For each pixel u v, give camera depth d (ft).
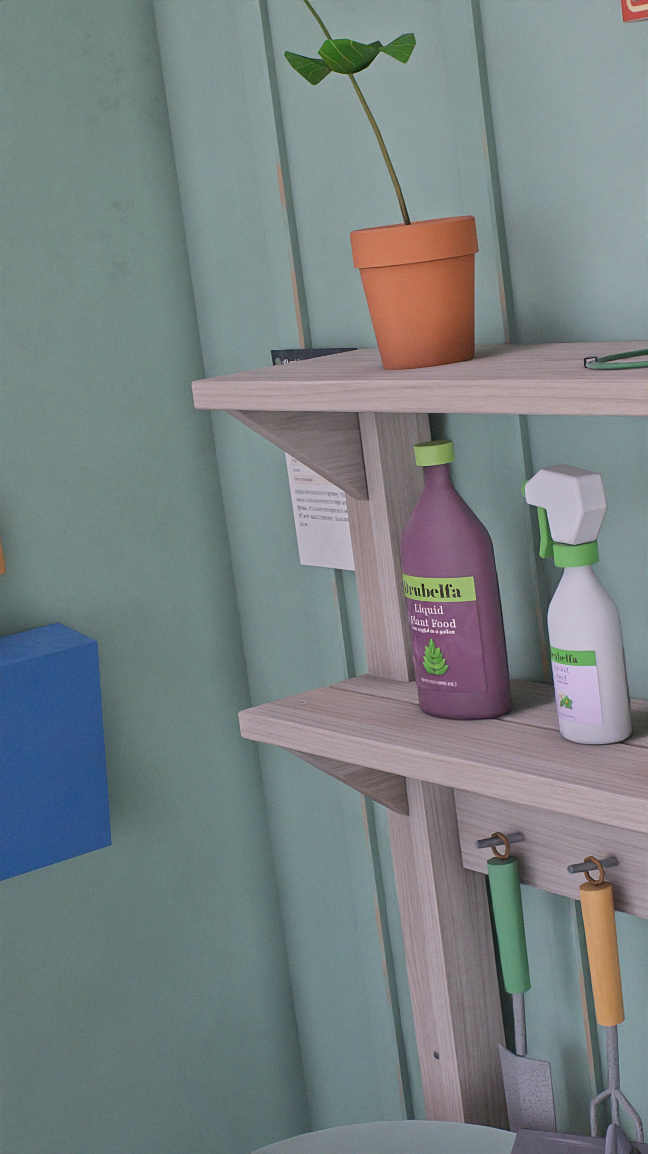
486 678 5.814
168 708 7.457
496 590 5.807
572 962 6.420
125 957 7.428
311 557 7.075
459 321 5.605
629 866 5.928
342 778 6.372
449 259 5.547
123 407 7.270
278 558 7.319
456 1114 6.660
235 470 7.420
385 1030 7.326
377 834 7.186
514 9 5.816
